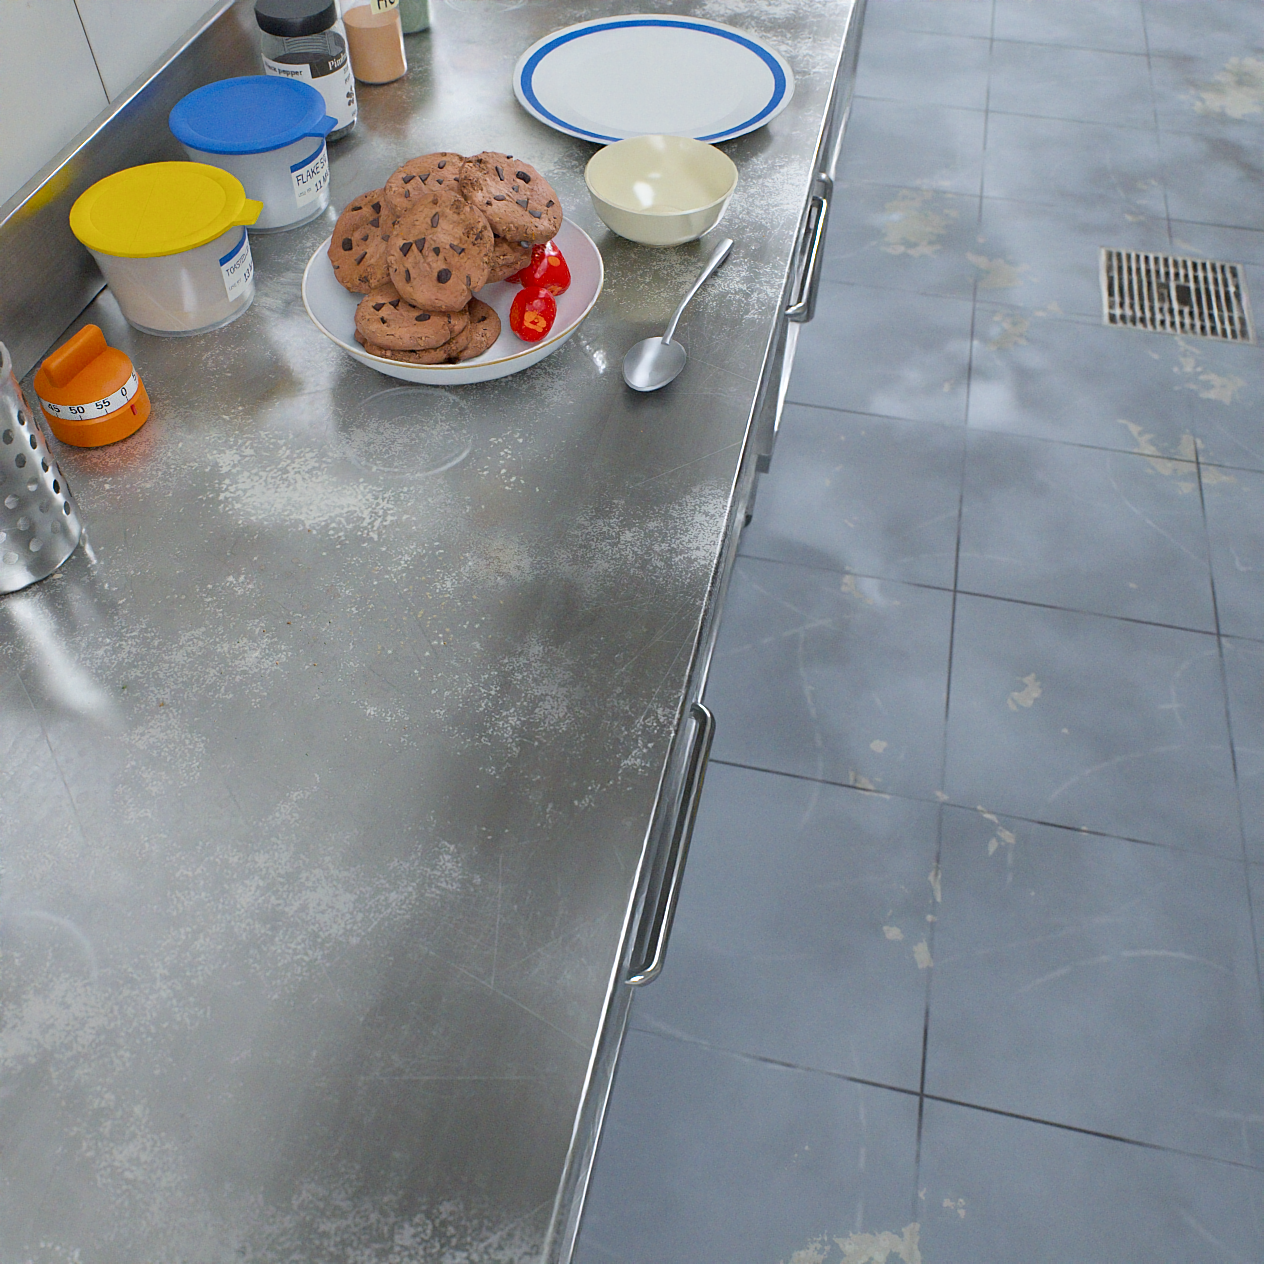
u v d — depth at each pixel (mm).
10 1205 501
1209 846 1611
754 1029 1444
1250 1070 1417
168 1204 502
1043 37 3195
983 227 2593
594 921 586
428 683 680
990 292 2437
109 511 768
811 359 2290
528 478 791
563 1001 560
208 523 762
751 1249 1289
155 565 738
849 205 2647
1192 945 1518
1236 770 1690
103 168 900
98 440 801
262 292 925
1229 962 1504
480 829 619
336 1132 521
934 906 1552
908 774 1683
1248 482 2075
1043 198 2671
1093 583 1919
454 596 723
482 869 604
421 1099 530
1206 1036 1443
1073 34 3207
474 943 578
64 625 706
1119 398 2221
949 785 1671
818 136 1087
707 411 836
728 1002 1466
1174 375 2266
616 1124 1372
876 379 2252
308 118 938
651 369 863
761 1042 1434
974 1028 1447
